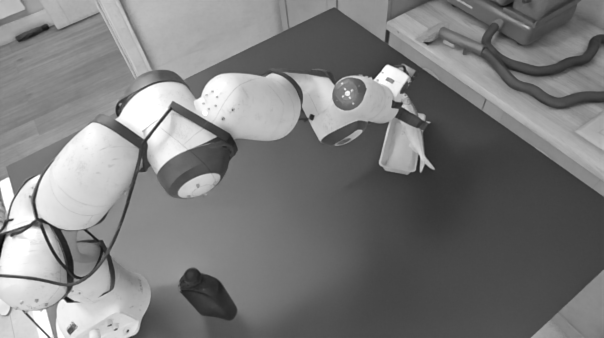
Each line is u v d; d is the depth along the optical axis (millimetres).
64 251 691
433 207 1079
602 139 1127
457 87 1416
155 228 1115
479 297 930
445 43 1413
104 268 833
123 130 592
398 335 897
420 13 1557
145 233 1108
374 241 1036
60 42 3248
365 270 993
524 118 1214
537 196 1071
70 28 3356
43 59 3131
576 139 1144
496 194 1085
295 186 1157
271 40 1571
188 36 2162
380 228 1056
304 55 1499
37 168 1284
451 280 959
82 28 3340
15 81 2998
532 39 1359
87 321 886
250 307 963
